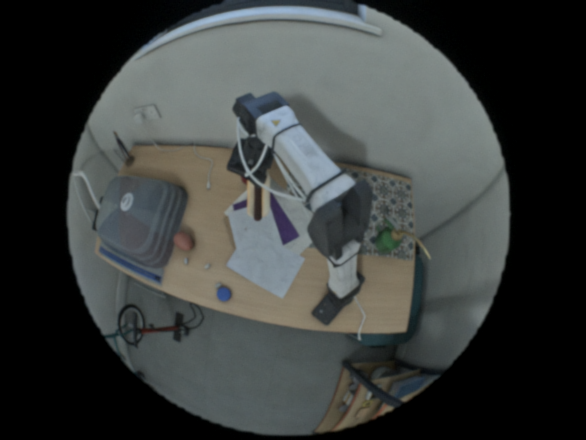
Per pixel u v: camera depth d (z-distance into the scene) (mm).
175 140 896
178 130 825
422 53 317
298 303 655
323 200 298
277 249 715
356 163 865
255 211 599
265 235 732
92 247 1016
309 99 611
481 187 721
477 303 604
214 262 702
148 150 894
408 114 558
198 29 336
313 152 321
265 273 689
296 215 764
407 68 401
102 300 1050
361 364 1201
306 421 1035
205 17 394
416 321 1152
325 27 356
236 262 699
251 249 713
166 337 1331
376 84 496
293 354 1335
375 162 830
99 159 999
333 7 352
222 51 458
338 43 399
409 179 828
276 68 515
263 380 1242
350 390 1100
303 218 760
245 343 1363
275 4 370
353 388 1074
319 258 710
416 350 1042
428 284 1224
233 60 493
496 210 602
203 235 737
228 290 655
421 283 1254
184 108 696
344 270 428
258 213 596
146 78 516
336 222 298
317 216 299
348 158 847
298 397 1176
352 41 381
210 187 807
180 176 829
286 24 363
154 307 1424
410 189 809
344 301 532
